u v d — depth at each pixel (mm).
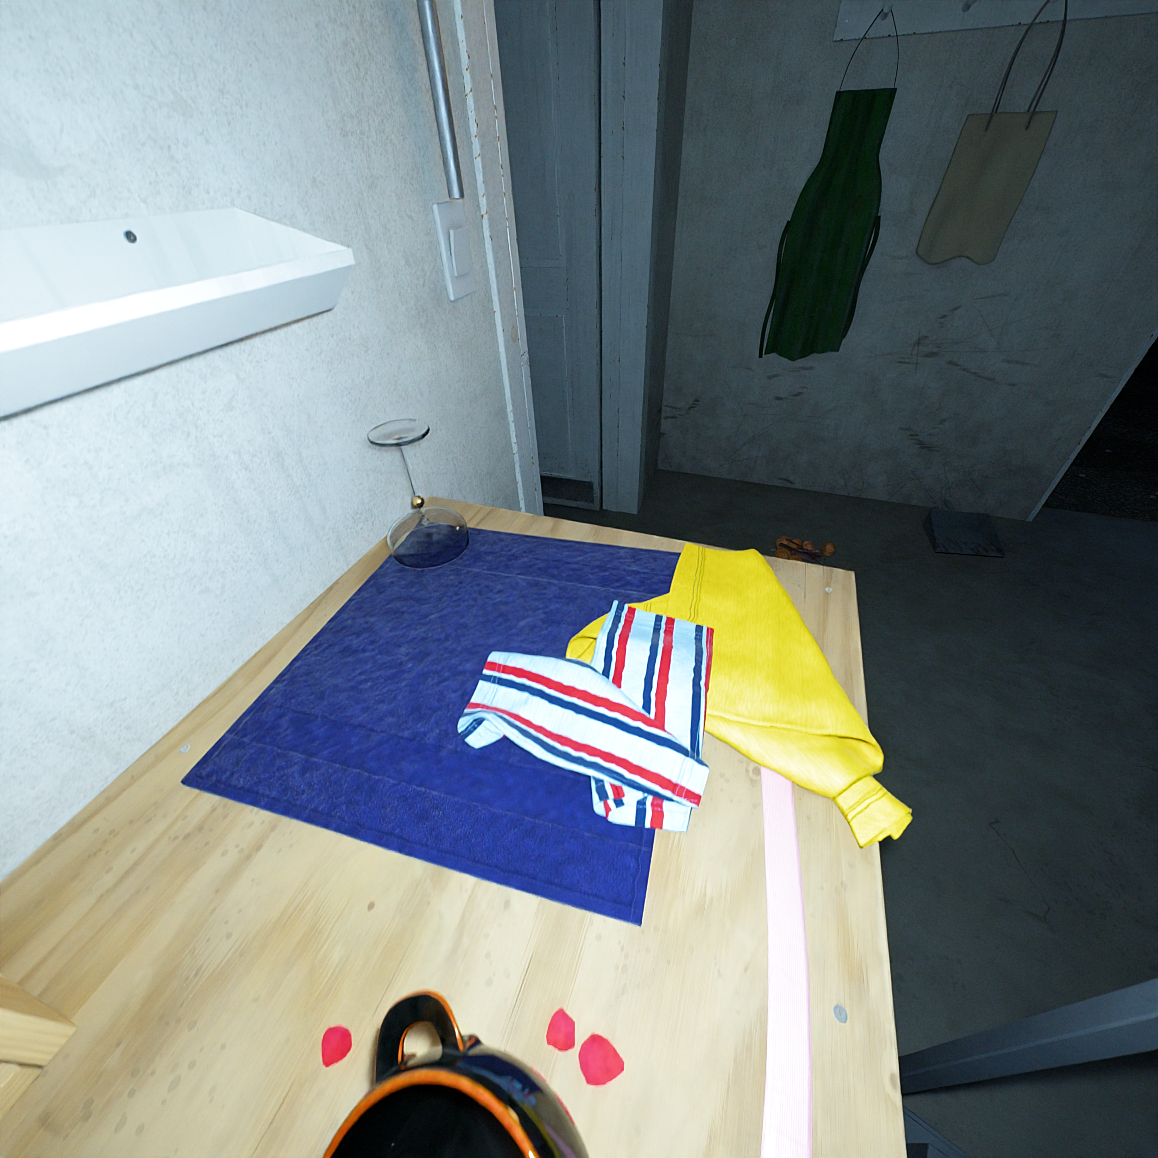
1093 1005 419
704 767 404
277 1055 292
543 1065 285
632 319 1803
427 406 732
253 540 510
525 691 464
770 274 1964
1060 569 1958
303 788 412
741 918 337
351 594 603
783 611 532
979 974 1012
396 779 416
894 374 2035
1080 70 1417
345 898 353
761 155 1755
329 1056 289
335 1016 304
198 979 320
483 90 691
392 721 460
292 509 547
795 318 1972
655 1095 275
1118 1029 392
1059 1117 861
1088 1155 828
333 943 333
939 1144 745
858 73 1561
